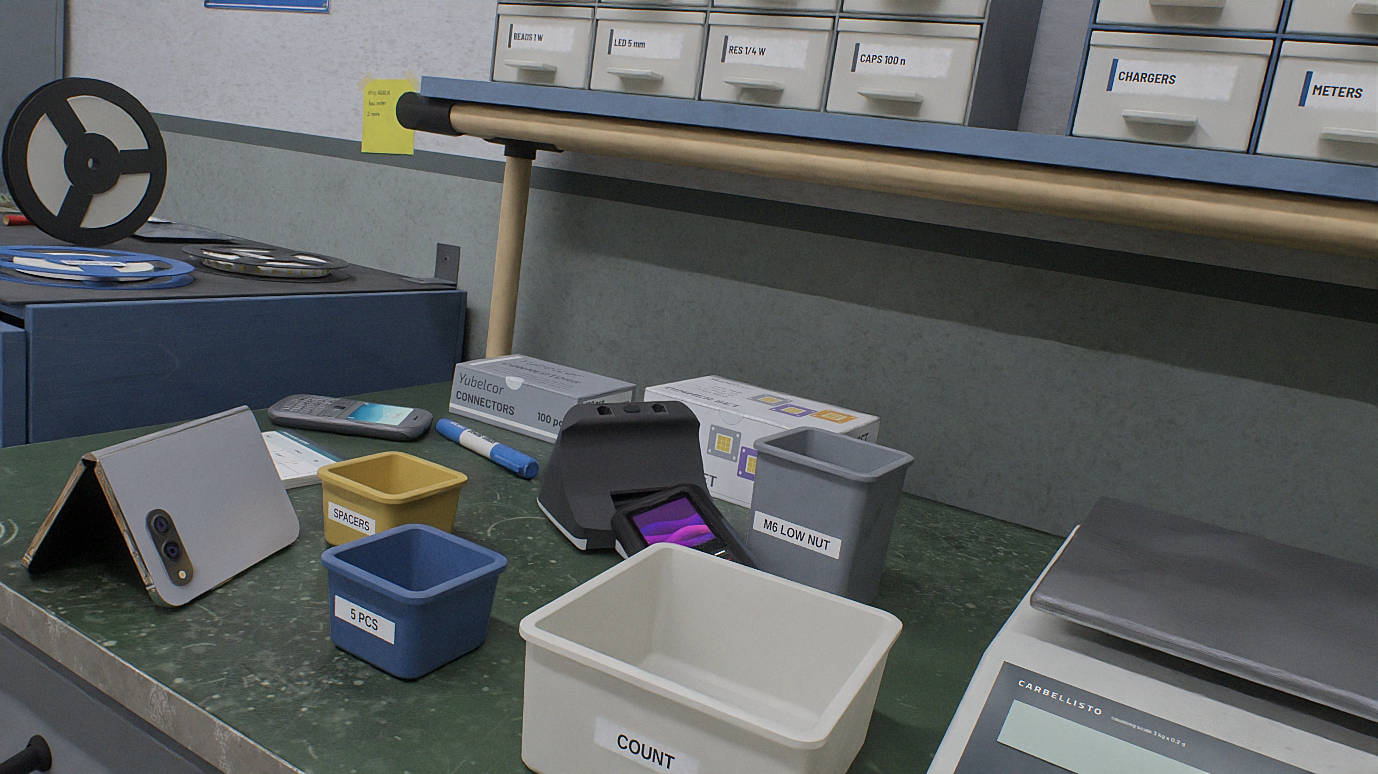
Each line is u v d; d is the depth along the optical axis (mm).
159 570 471
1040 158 602
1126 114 573
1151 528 498
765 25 701
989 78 663
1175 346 766
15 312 714
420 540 505
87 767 495
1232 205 559
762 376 954
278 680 429
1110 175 595
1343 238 536
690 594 481
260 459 567
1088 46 601
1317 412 722
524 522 664
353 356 985
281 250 1093
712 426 772
